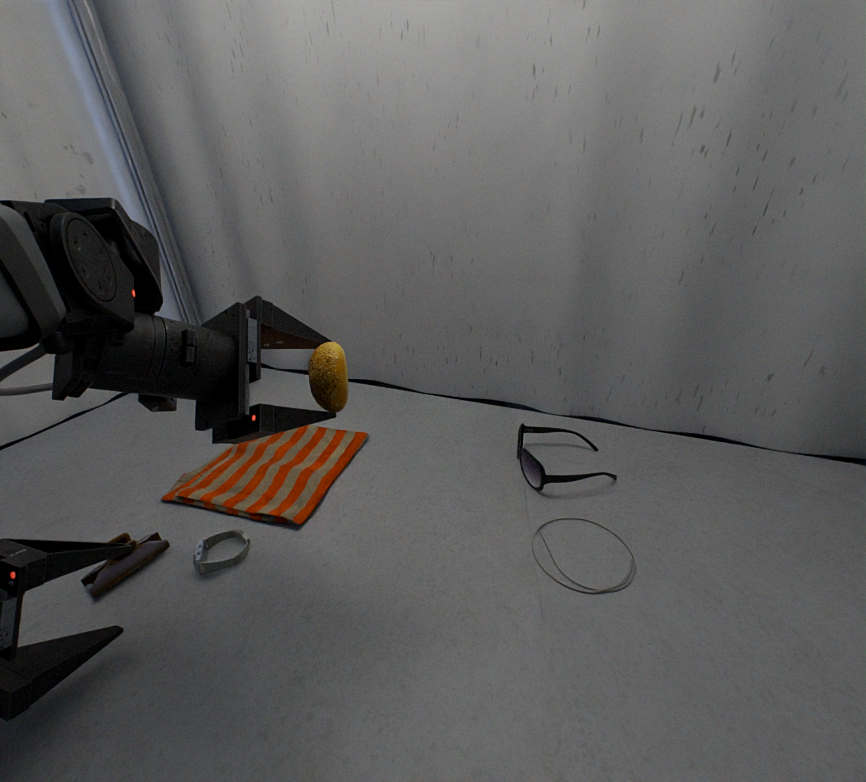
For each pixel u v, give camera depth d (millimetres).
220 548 552
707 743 345
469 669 400
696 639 416
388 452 729
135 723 378
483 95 634
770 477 621
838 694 373
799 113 511
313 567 517
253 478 666
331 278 901
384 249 820
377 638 432
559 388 785
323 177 804
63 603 493
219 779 339
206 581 507
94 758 359
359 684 393
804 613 437
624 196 616
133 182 965
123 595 497
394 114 692
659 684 382
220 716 378
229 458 731
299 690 392
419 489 638
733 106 524
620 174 605
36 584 352
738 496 589
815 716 359
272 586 495
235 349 336
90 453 778
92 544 414
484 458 699
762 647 408
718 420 707
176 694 396
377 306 893
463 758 341
